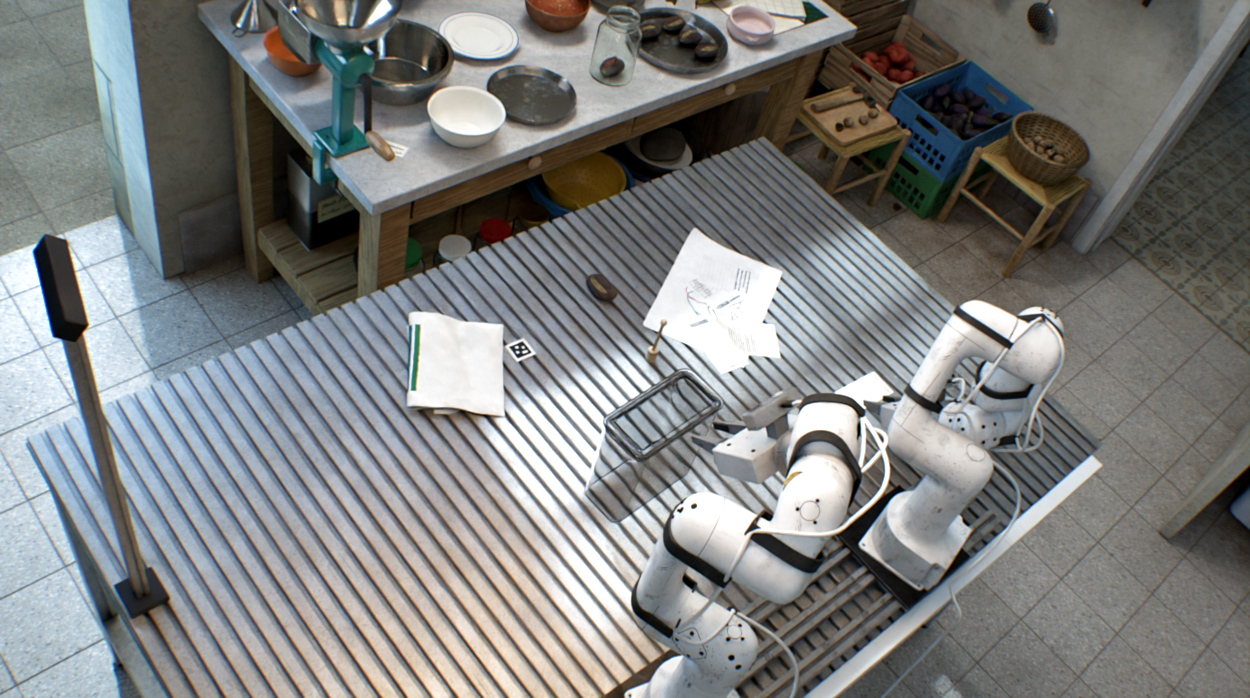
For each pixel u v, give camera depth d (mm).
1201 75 3373
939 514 1752
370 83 2054
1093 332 3711
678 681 1488
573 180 3199
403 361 1963
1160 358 3706
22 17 3548
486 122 2340
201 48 2539
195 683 1512
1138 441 3422
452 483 1819
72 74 3422
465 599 1691
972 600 2897
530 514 1814
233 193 2935
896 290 2373
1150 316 3840
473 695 1596
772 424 1526
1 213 3000
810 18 2941
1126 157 3699
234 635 1582
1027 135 3722
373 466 1805
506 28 2576
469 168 2266
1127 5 3475
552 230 2250
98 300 2889
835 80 3920
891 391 2170
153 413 1773
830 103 3566
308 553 1680
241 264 3079
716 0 2893
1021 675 2780
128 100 2587
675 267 2260
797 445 1351
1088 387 3529
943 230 3878
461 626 1661
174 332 2880
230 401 1822
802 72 3036
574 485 1870
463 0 2644
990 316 1653
